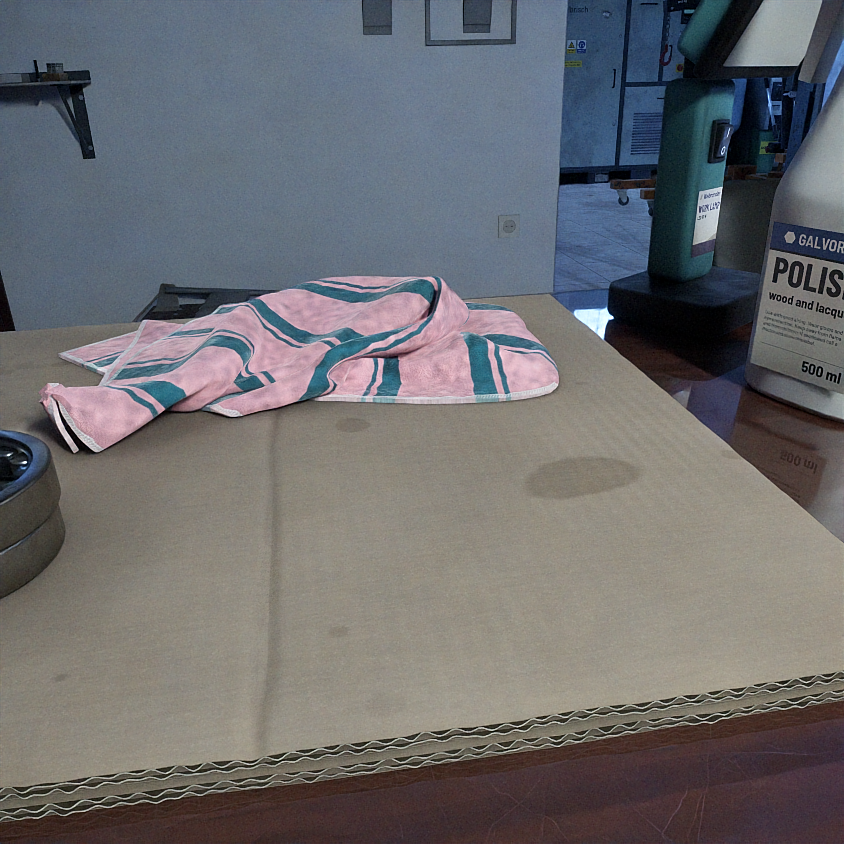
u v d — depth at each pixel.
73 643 0.251
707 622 0.253
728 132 0.541
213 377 0.404
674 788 0.208
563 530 0.307
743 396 0.456
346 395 0.433
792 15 0.479
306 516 0.321
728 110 0.547
